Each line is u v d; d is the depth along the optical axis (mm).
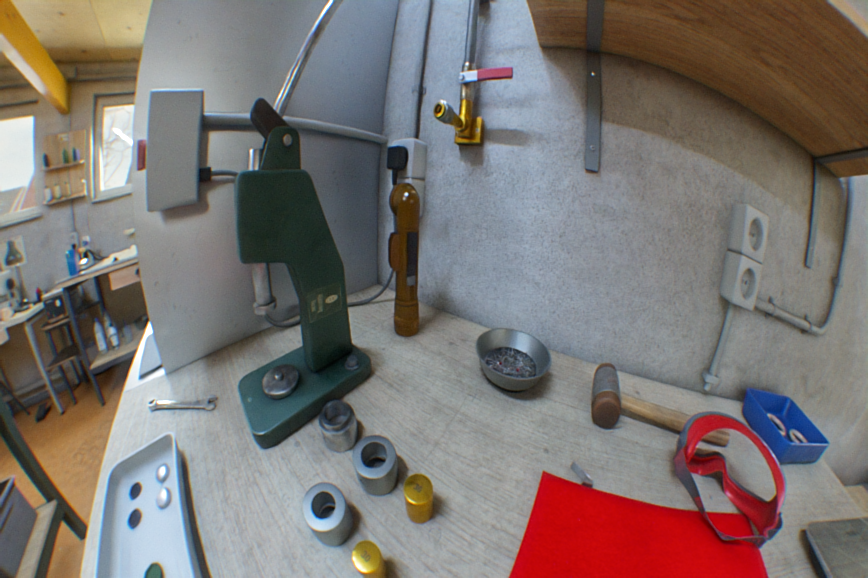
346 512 115
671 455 163
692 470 130
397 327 381
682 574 53
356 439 193
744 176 151
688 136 207
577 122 304
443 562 112
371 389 263
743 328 182
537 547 119
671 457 160
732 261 179
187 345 161
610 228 311
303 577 71
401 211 339
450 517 145
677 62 168
